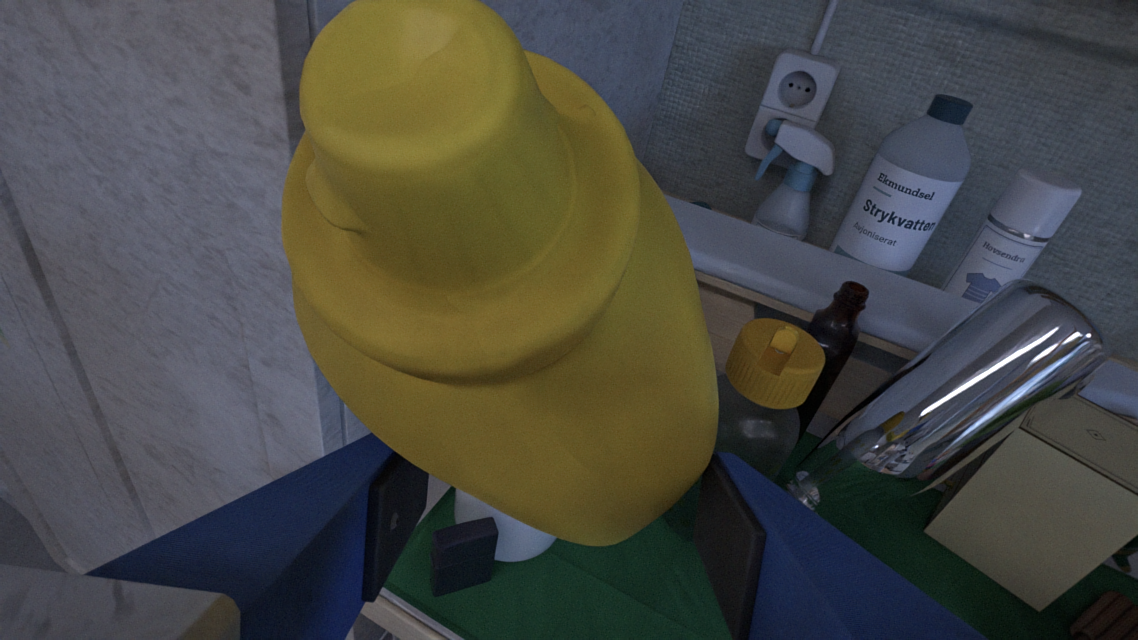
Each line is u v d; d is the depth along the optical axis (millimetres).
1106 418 425
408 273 57
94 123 346
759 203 768
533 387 75
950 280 619
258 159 282
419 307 61
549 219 59
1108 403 469
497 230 53
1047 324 355
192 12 256
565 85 68
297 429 395
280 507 73
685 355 86
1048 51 569
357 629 512
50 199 418
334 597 76
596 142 66
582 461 83
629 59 608
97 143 355
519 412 76
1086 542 392
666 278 84
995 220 571
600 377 78
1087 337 348
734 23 682
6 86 372
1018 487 411
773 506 92
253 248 319
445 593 367
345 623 82
